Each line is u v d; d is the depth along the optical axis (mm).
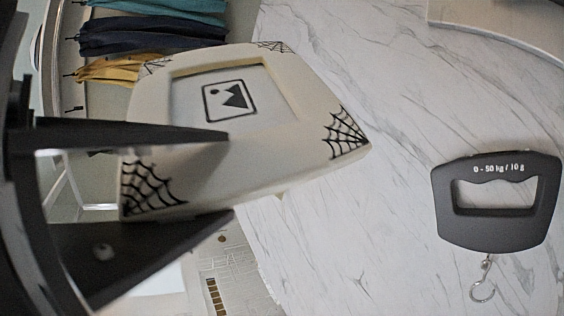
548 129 52
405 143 199
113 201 936
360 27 238
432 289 148
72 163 686
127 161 73
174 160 79
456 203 139
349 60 265
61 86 489
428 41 156
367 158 250
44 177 561
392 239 210
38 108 427
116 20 500
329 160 93
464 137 137
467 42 116
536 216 55
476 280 104
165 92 104
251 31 939
